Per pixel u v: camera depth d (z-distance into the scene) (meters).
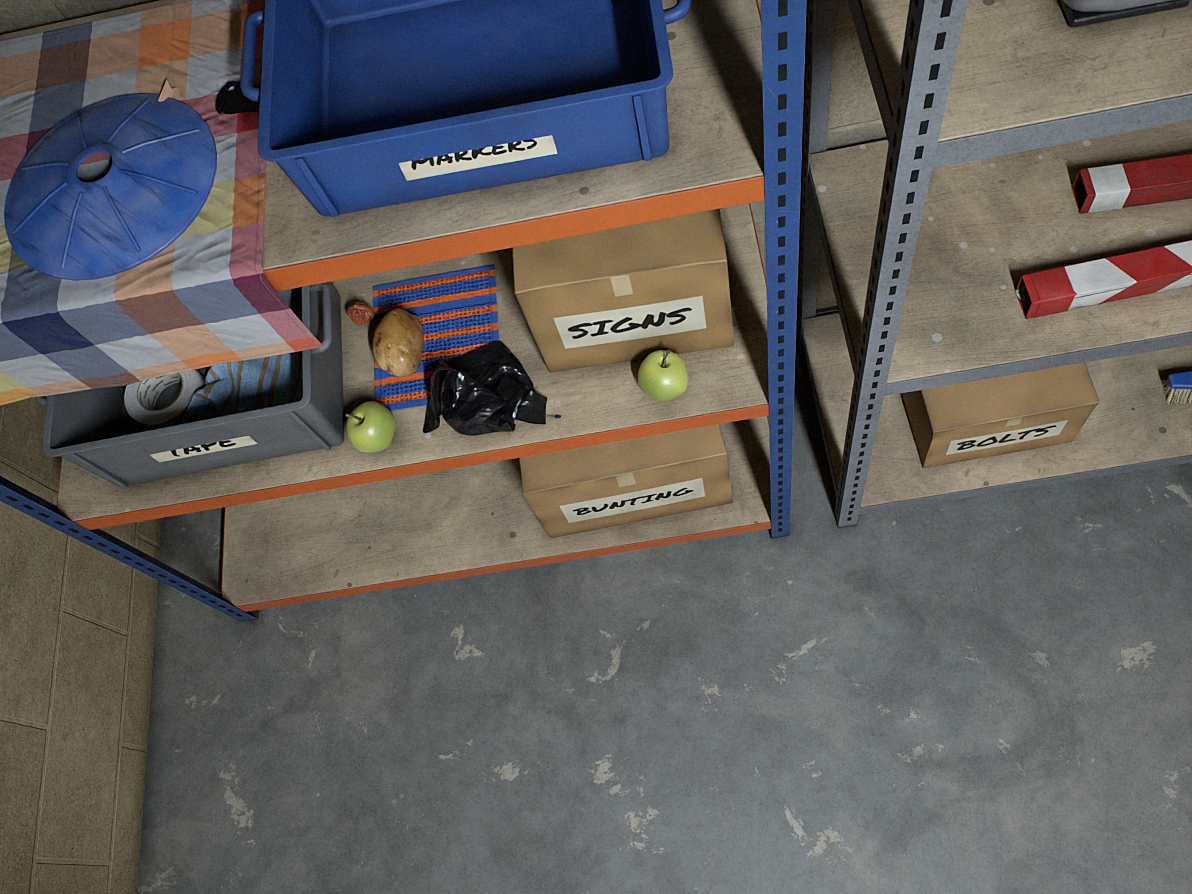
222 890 2.034
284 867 2.033
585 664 2.101
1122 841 1.830
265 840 2.060
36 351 1.193
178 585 1.991
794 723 1.994
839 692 2.004
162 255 1.140
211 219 1.150
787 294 1.274
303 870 2.025
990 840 1.862
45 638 1.910
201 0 1.294
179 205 1.152
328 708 2.147
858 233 1.652
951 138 1.046
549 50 1.167
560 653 2.118
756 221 1.914
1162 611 1.972
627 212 1.092
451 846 2.001
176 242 1.145
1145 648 1.950
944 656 2.000
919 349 1.557
